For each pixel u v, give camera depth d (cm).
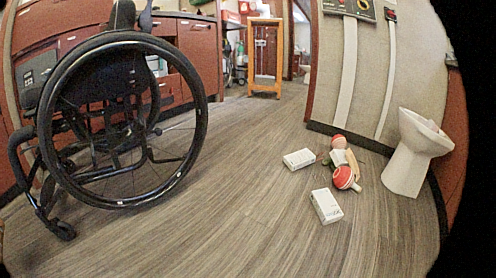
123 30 31.8
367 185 52.4
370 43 52.2
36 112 22.0
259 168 73.9
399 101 50.4
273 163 76.5
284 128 110.7
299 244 38.2
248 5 209.1
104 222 44.9
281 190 60.4
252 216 50.8
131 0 32.5
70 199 50.7
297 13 324.9
